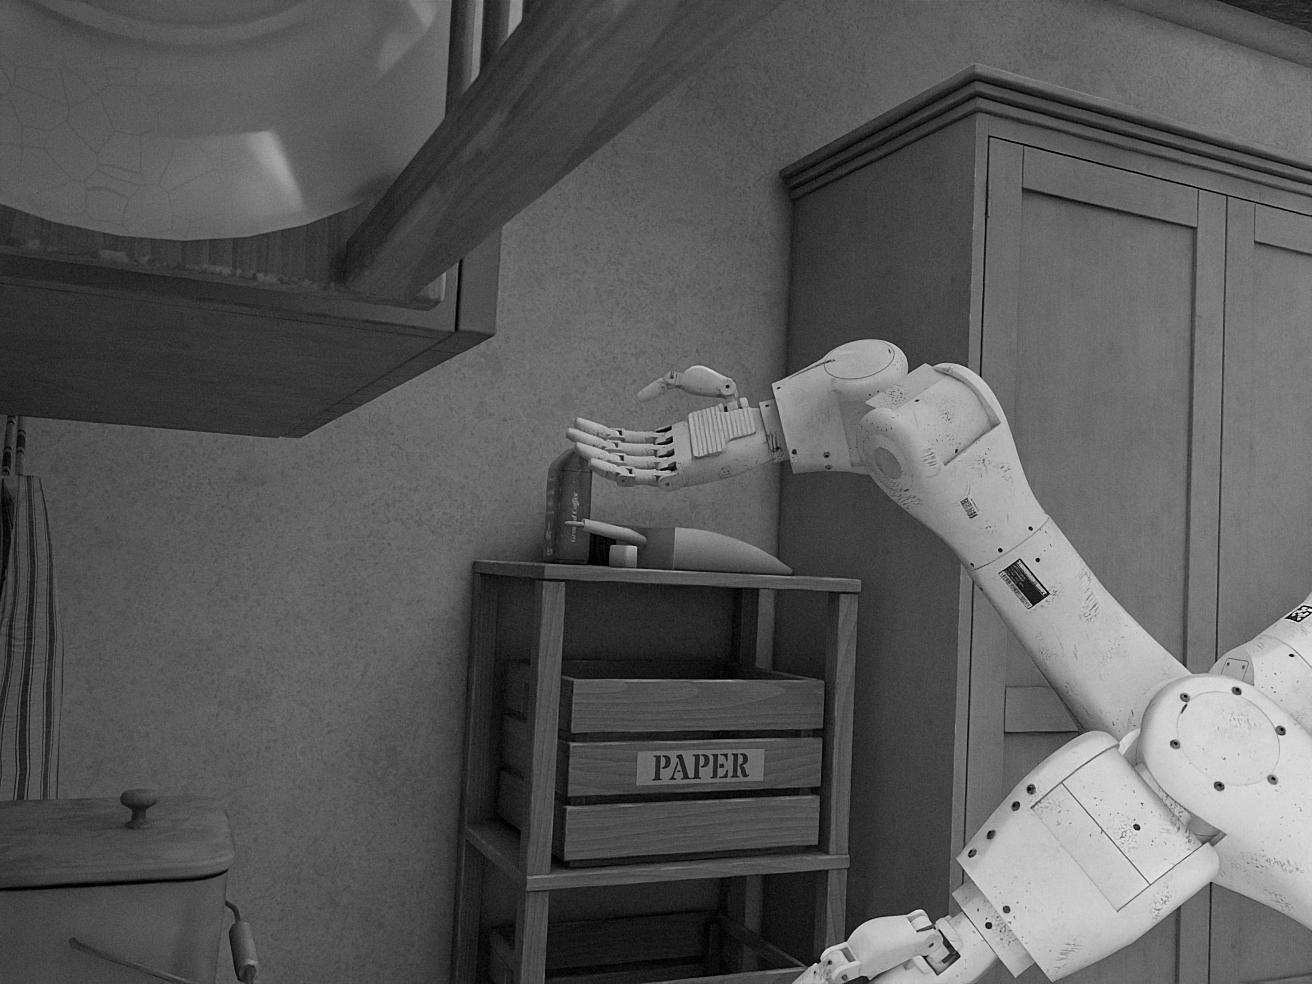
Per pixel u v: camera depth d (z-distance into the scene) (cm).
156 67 36.3
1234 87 266.5
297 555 177.9
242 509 174.8
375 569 182.7
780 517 211.6
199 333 59.6
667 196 205.8
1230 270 190.2
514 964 158.0
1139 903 62.2
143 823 80.6
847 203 198.7
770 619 211.9
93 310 54.9
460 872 184.0
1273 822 62.6
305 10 37.4
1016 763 169.8
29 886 69.4
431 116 41.3
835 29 221.6
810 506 202.7
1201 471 186.1
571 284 197.7
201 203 38.7
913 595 175.0
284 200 39.8
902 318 182.3
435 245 40.2
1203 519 186.0
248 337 60.0
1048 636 93.9
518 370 193.4
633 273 202.6
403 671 184.0
